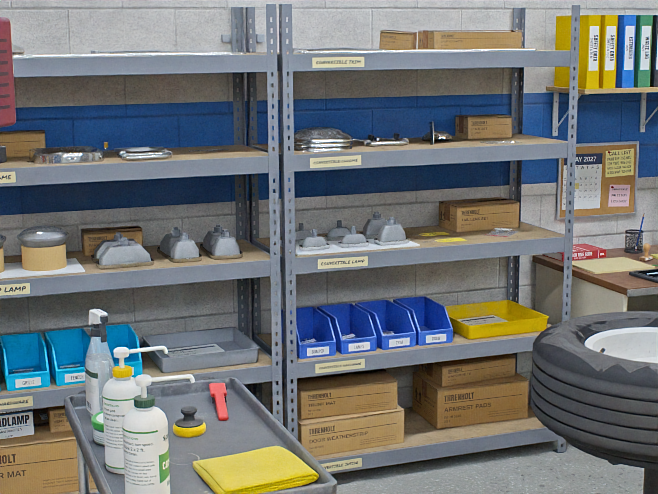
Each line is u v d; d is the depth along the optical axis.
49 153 4.037
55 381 4.012
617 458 2.815
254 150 4.253
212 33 4.393
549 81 4.949
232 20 4.390
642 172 5.201
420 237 4.560
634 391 2.684
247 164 4.037
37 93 4.202
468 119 4.633
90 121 4.288
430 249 4.351
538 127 4.970
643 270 4.652
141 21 4.290
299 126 4.583
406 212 4.817
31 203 4.264
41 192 4.270
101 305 4.425
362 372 4.580
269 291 4.661
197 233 4.511
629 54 4.696
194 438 2.568
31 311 4.334
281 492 2.184
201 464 2.360
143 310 4.488
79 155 3.873
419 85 4.737
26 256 3.935
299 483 2.290
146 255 4.038
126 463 2.164
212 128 4.459
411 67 4.193
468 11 4.757
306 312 4.544
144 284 3.981
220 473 2.305
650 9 5.067
